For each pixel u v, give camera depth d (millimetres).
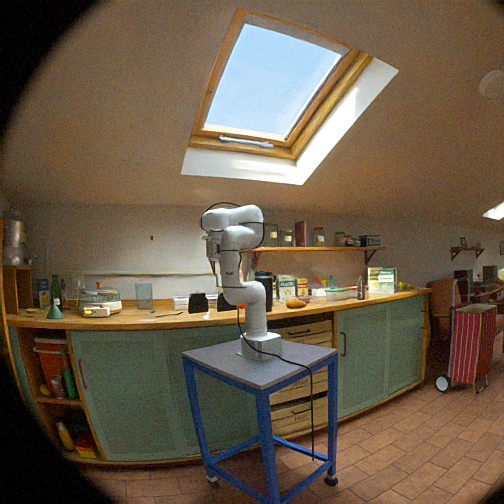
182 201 1703
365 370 1720
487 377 1915
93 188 1312
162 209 1673
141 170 1332
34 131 782
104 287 1442
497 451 930
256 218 1042
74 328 906
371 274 2085
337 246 2216
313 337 1538
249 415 1333
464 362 1753
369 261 2504
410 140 1601
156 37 702
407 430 1443
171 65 841
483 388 1724
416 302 2050
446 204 2656
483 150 1805
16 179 947
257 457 1280
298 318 1915
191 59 847
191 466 1115
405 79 1133
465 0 668
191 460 1144
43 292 1135
